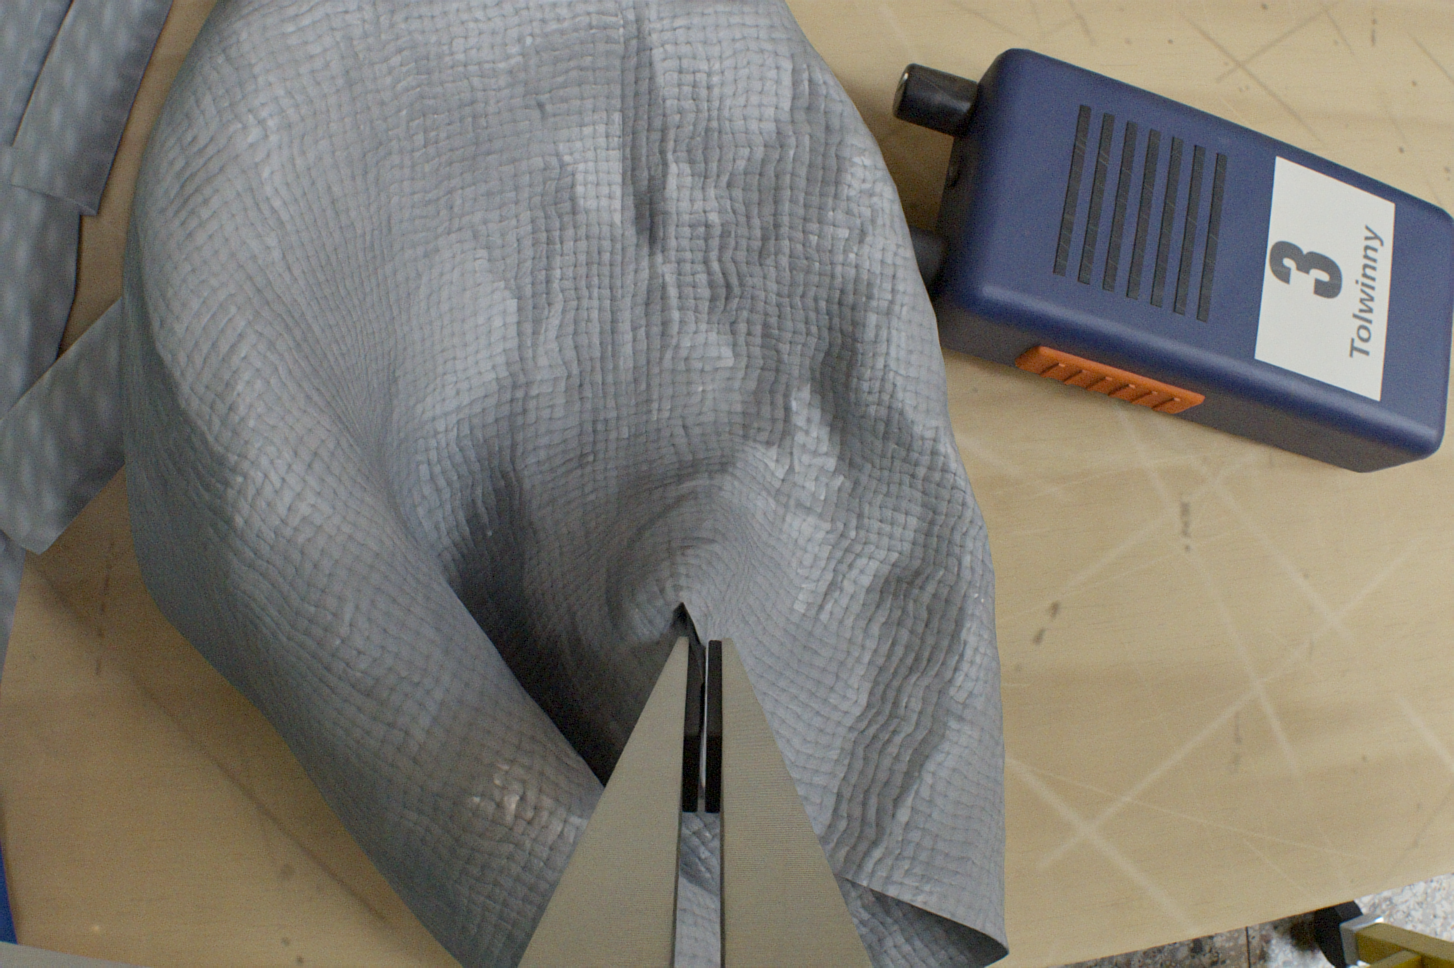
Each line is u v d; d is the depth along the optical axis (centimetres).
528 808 17.2
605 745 19.6
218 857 23.4
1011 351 23.6
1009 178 22.3
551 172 21.5
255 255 17.1
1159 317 22.3
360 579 16.8
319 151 18.1
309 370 17.6
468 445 22.9
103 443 20.9
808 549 22.4
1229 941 107.7
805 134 21.3
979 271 22.0
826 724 21.4
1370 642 25.3
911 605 22.2
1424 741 25.0
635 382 23.0
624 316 22.9
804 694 21.5
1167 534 25.5
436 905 17.9
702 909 18.9
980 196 22.3
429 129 19.7
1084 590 25.2
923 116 23.7
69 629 24.0
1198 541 25.5
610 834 12.5
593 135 21.2
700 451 22.0
